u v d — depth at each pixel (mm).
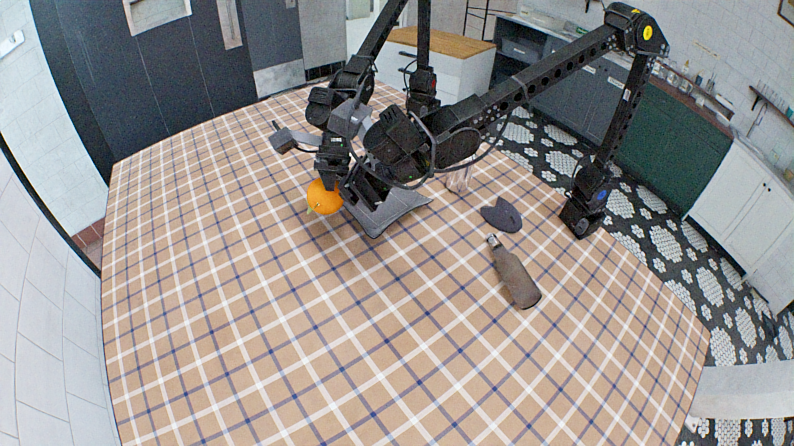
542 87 396
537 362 485
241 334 524
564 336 516
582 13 2170
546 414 413
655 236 1671
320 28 2942
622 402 399
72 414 324
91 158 1225
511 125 2625
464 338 529
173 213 746
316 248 675
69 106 979
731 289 1258
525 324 542
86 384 431
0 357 198
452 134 404
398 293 599
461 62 1662
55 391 311
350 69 577
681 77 1542
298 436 402
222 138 1015
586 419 392
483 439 396
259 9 2328
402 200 780
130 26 966
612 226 1742
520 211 763
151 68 1178
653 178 1920
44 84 861
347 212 754
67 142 1142
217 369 470
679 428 319
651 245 1613
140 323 512
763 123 1008
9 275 306
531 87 417
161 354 473
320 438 402
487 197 799
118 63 1036
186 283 594
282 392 454
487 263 649
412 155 438
